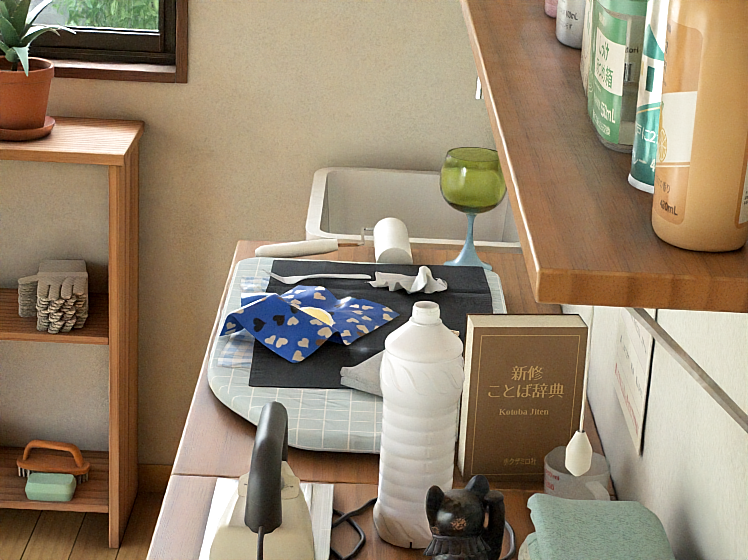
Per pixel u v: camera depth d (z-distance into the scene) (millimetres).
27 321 3202
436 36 3215
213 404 2077
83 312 3181
